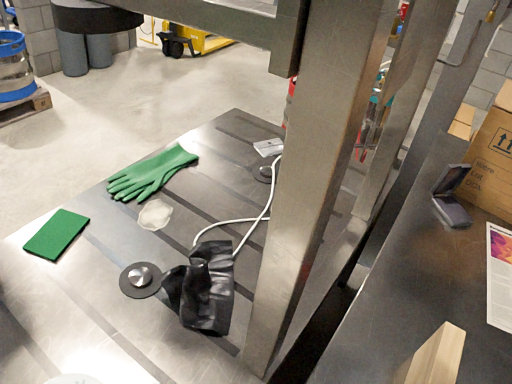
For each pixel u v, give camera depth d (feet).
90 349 2.006
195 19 0.978
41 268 2.405
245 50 12.764
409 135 8.967
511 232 2.395
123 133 7.559
